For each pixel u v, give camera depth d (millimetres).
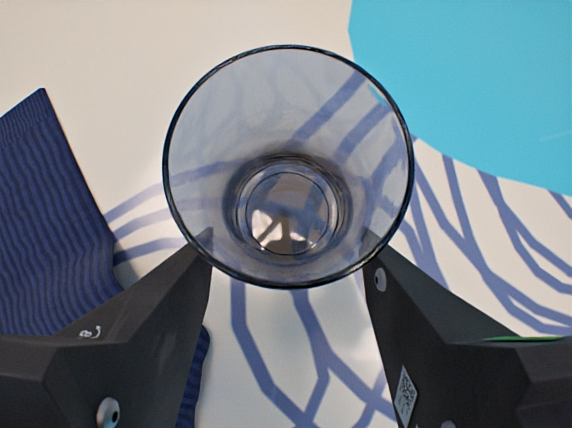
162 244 202
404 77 212
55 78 214
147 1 220
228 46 215
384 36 215
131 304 84
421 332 82
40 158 204
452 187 204
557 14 219
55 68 215
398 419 95
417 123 209
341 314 197
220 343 196
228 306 198
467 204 203
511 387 50
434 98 211
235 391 192
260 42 215
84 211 200
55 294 180
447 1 219
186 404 177
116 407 64
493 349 56
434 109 210
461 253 200
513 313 196
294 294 198
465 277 199
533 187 204
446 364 71
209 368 194
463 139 208
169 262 103
